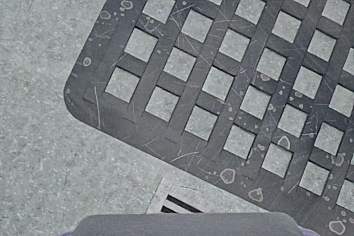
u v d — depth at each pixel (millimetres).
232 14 807
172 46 783
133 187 750
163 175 760
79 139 746
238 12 816
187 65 789
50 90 748
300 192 787
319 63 822
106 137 753
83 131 748
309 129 803
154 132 761
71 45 763
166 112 774
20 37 751
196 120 780
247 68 799
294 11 827
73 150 742
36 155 732
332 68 824
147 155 760
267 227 100
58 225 725
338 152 807
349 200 805
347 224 793
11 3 756
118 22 774
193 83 781
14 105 737
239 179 774
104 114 753
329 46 835
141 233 98
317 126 806
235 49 806
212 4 804
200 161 768
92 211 735
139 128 758
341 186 800
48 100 746
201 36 800
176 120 768
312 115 807
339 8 848
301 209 785
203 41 799
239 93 791
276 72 813
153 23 783
